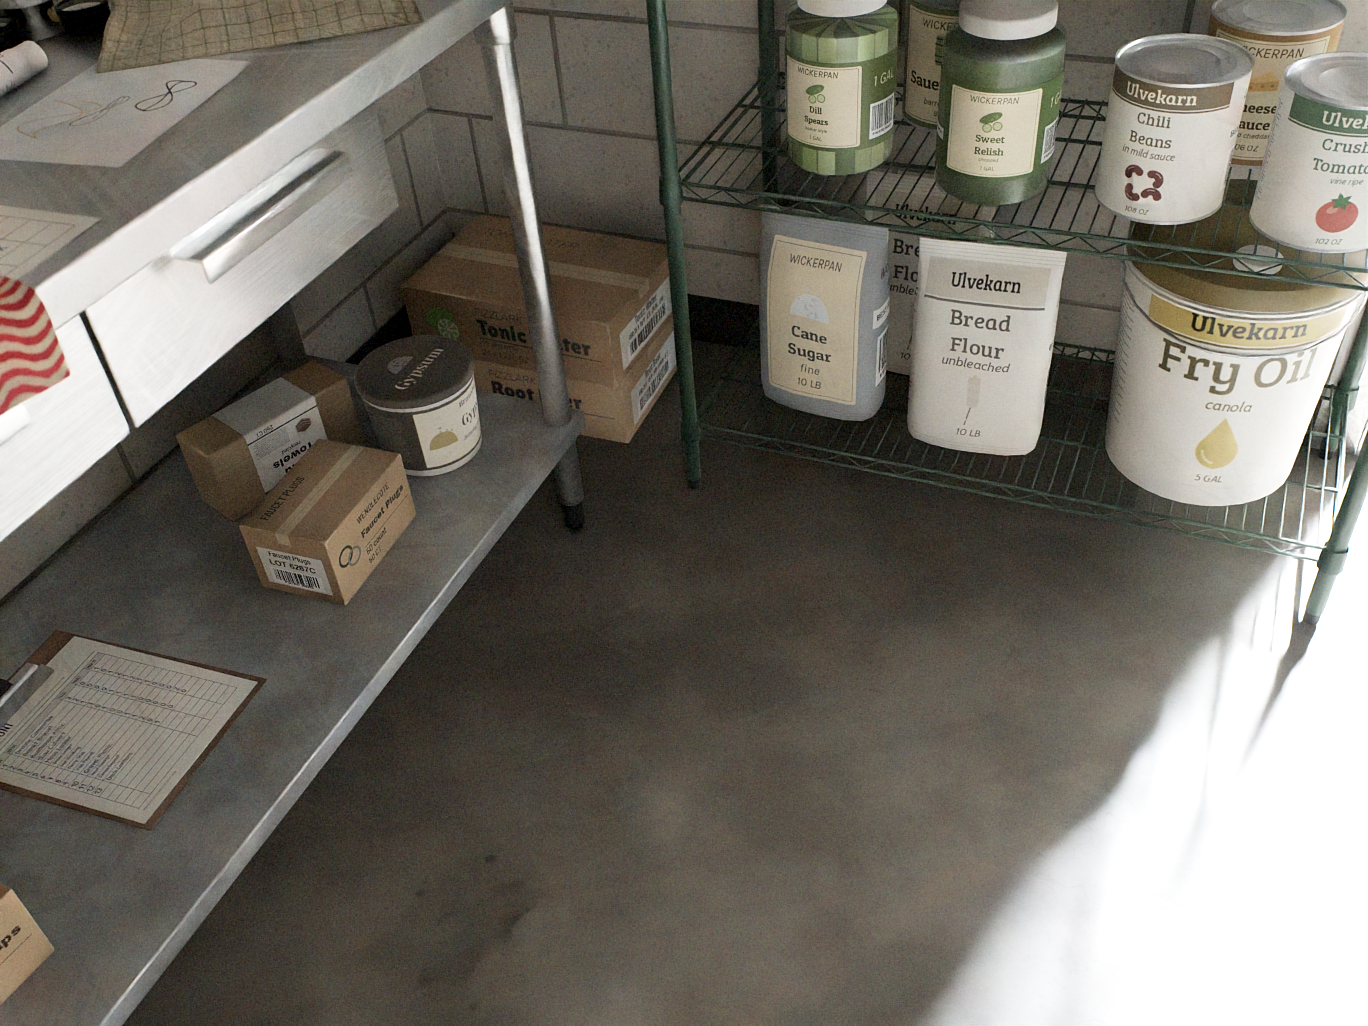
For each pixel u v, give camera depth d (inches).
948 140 64.72
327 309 89.15
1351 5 67.43
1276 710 67.80
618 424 88.19
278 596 66.87
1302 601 73.57
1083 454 84.85
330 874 63.98
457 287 86.92
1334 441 81.66
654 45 65.58
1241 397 66.56
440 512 71.18
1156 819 63.20
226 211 46.24
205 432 70.31
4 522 40.22
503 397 79.20
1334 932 58.16
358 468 67.58
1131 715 68.16
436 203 98.75
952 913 60.04
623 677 72.59
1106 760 66.06
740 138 86.22
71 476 42.26
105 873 54.57
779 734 68.73
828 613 75.33
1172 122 59.95
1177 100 59.26
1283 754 65.65
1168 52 61.91
